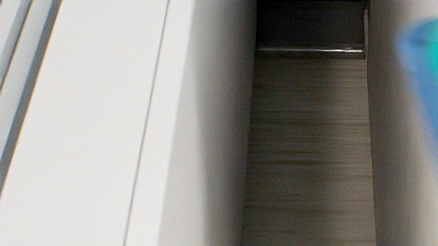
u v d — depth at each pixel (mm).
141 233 415
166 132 460
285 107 1198
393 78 880
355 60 1264
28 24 564
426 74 75
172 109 472
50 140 455
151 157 448
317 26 1296
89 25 518
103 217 422
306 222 1065
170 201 451
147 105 474
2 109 511
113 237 414
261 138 1158
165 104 474
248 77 1100
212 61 652
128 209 426
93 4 531
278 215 1072
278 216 1071
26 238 412
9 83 526
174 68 494
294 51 1259
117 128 462
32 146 452
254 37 1221
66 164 444
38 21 566
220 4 706
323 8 1325
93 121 465
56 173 440
